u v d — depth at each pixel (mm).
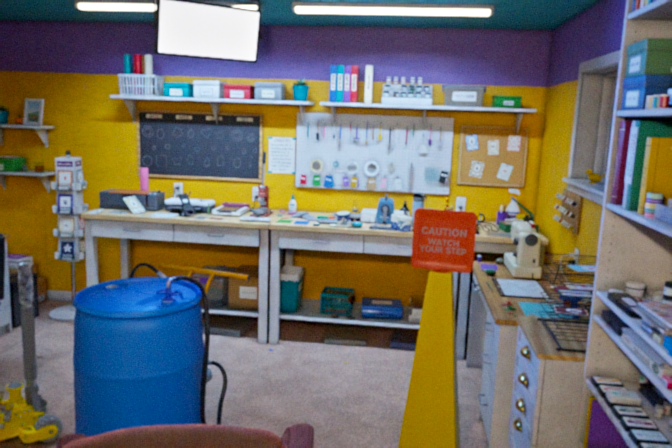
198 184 4870
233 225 4216
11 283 4439
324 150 4670
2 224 5146
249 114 4703
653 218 1799
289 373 3885
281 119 4697
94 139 4915
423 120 4539
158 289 2510
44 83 4887
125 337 2241
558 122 4037
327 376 3861
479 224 4464
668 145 1818
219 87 4507
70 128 4924
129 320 2243
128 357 2251
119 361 2250
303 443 1905
